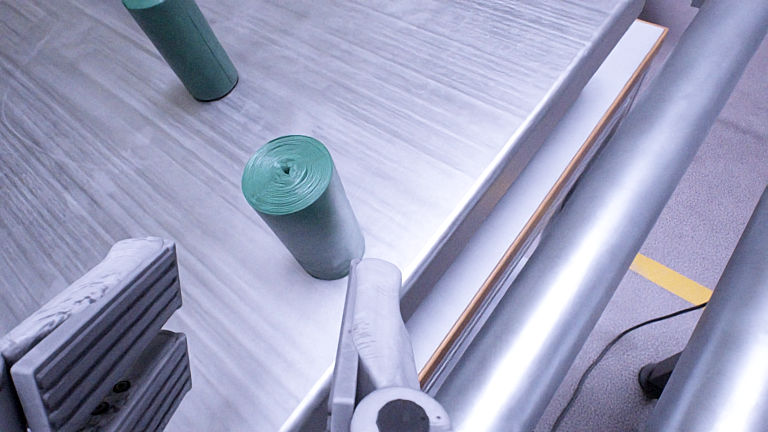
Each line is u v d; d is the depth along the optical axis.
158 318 0.105
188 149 0.242
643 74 0.379
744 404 0.145
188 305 0.194
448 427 0.066
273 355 0.176
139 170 0.240
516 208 0.303
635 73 0.345
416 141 0.219
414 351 0.266
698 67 0.217
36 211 0.237
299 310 0.184
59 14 0.338
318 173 0.140
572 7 0.250
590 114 0.333
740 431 0.141
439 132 0.220
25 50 0.320
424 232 0.193
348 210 0.163
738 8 0.232
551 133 0.330
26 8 0.351
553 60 0.232
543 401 0.163
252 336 0.182
